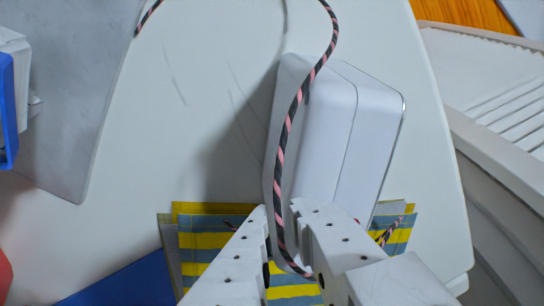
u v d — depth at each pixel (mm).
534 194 282
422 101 211
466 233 273
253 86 196
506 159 337
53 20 154
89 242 234
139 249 241
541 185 280
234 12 176
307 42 188
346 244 88
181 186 220
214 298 75
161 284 253
